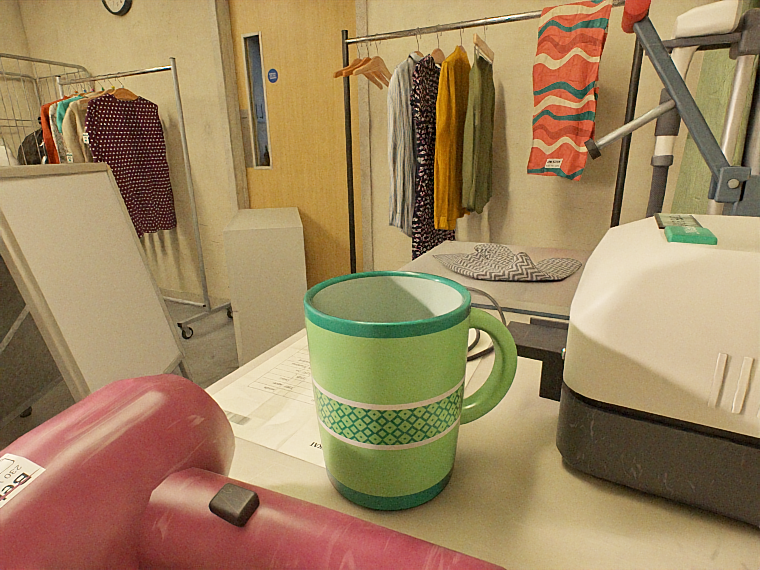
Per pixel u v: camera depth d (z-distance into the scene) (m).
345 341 0.196
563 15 1.495
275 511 0.164
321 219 2.622
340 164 2.465
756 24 0.626
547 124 1.605
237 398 0.334
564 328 0.324
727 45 0.684
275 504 0.167
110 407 0.178
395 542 0.160
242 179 2.774
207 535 0.156
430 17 1.974
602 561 0.198
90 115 2.419
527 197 1.995
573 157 1.587
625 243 0.245
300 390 0.344
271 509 0.165
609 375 0.219
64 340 1.283
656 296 0.202
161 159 2.828
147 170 2.746
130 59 2.868
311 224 2.665
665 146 0.726
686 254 0.201
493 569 0.158
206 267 3.076
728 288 0.189
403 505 0.224
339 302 0.261
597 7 1.447
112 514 0.152
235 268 1.937
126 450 0.166
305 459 0.266
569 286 0.541
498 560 0.200
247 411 0.317
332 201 2.554
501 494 0.238
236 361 2.335
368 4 2.082
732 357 0.191
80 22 2.984
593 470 0.236
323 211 2.601
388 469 0.215
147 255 3.334
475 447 0.276
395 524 0.220
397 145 1.671
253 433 0.292
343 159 2.448
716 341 0.193
